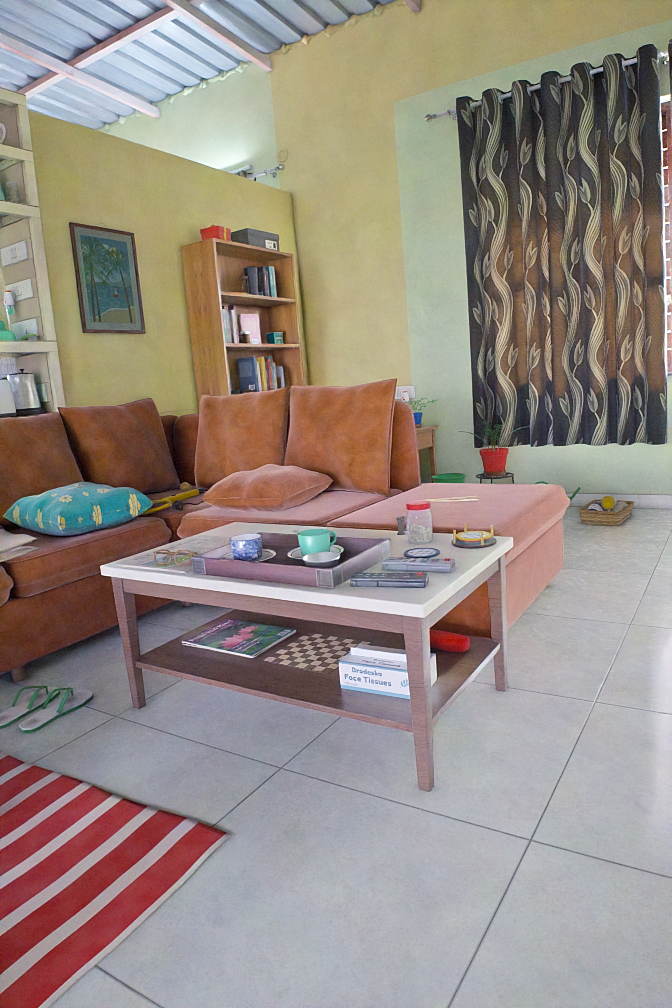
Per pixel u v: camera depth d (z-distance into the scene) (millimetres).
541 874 1136
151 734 1747
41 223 3139
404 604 1322
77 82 4999
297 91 4665
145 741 1712
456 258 4304
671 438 3833
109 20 4212
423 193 4331
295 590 1467
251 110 4899
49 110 5372
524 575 2213
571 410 4035
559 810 1305
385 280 4602
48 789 1506
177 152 5351
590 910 1044
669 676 1825
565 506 2551
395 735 1650
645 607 2364
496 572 1761
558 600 2519
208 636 1989
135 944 1049
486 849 1214
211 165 5195
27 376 3142
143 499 2502
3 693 2067
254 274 4222
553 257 3839
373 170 4483
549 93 3660
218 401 3172
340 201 4663
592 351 3834
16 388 3121
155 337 3789
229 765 1572
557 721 1647
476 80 4000
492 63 3929
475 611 2035
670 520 3623
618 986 900
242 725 1762
